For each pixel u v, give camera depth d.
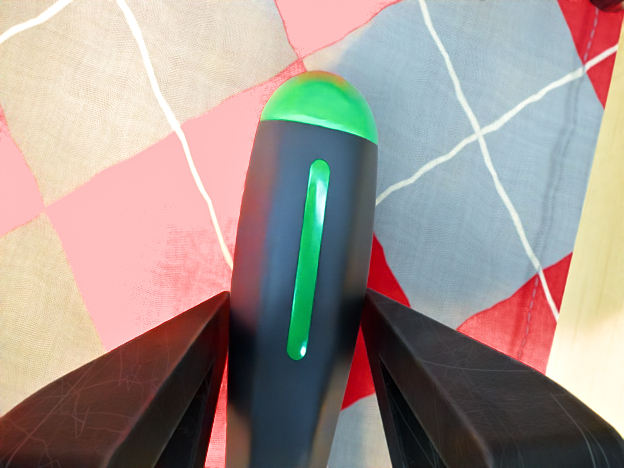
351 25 0.156
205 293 0.149
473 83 0.160
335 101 0.120
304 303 0.118
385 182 0.156
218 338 0.131
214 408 0.129
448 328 0.113
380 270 0.156
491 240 0.160
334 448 0.153
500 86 0.162
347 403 0.153
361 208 0.123
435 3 0.160
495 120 0.161
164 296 0.148
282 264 0.117
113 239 0.147
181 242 0.149
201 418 0.118
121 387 0.089
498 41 0.162
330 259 0.118
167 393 0.093
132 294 0.147
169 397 0.095
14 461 0.070
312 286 0.118
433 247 0.158
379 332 0.127
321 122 0.118
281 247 0.117
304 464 0.123
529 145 0.162
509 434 0.075
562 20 0.165
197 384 0.113
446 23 0.160
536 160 0.162
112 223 0.147
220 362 0.134
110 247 0.146
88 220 0.146
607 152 0.166
